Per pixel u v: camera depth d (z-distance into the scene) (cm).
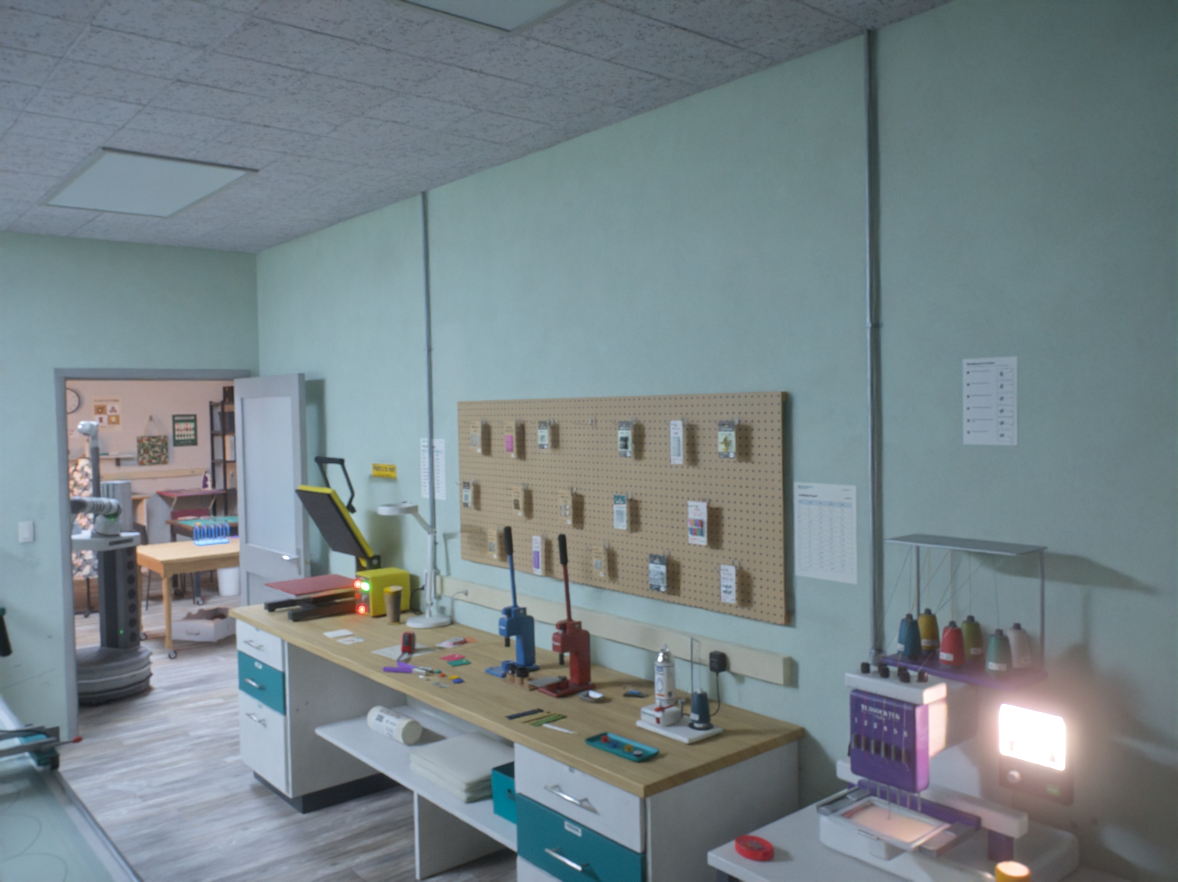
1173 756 209.1
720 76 293.6
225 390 1203.8
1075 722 225.0
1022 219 230.3
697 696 279.2
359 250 494.8
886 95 257.2
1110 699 218.8
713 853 231.7
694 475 312.9
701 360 312.7
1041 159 226.3
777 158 286.0
